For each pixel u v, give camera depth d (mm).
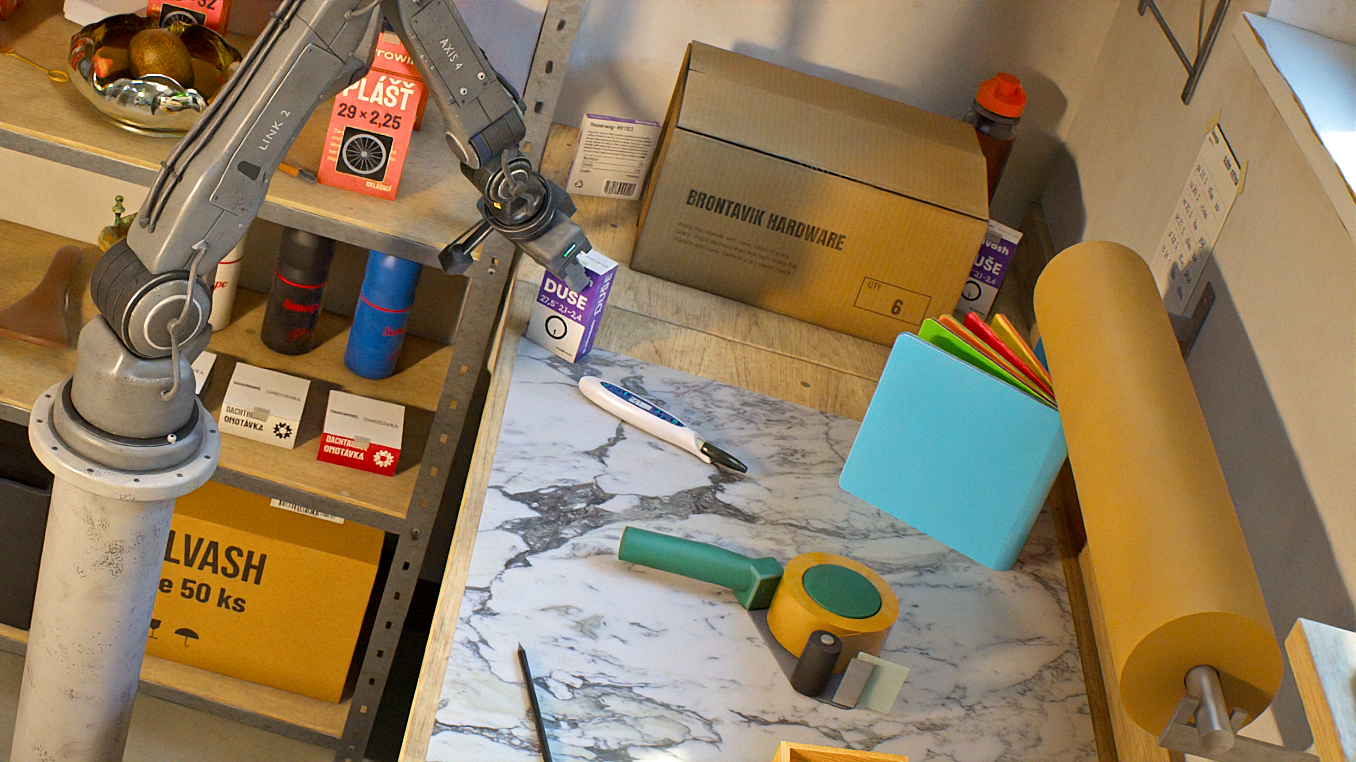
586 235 2368
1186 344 1853
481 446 1945
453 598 1734
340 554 2594
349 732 2657
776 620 1757
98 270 1751
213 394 2621
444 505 2980
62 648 1907
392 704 2945
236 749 2804
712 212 2254
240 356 2711
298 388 2588
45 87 2436
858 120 2292
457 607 1724
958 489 1914
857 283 2245
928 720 1699
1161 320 1675
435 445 2409
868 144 2251
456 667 1654
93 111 2404
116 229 2628
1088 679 1791
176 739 2799
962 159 2260
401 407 2595
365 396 2684
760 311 2289
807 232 2233
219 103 1695
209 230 1710
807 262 2250
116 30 2486
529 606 1742
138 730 2800
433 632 1691
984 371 1864
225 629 2684
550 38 2130
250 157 1693
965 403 1881
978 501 1904
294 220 2311
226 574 2638
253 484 2502
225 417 2540
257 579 2633
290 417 2528
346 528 2644
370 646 2578
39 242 2869
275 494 2501
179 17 2522
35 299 2665
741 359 2185
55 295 2684
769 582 1773
